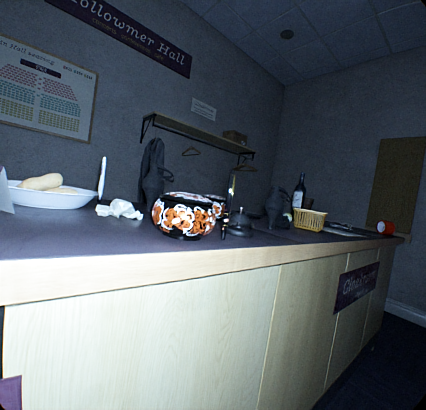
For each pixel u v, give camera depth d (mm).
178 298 388
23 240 258
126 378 341
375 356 1650
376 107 2800
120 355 330
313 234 834
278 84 3815
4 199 365
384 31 2395
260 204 3894
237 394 543
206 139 2886
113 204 529
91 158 2112
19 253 220
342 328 1039
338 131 3151
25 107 1746
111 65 2120
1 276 199
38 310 257
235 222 536
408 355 1714
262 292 556
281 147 3897
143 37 2261
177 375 408
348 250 815
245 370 552
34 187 503
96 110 2088
